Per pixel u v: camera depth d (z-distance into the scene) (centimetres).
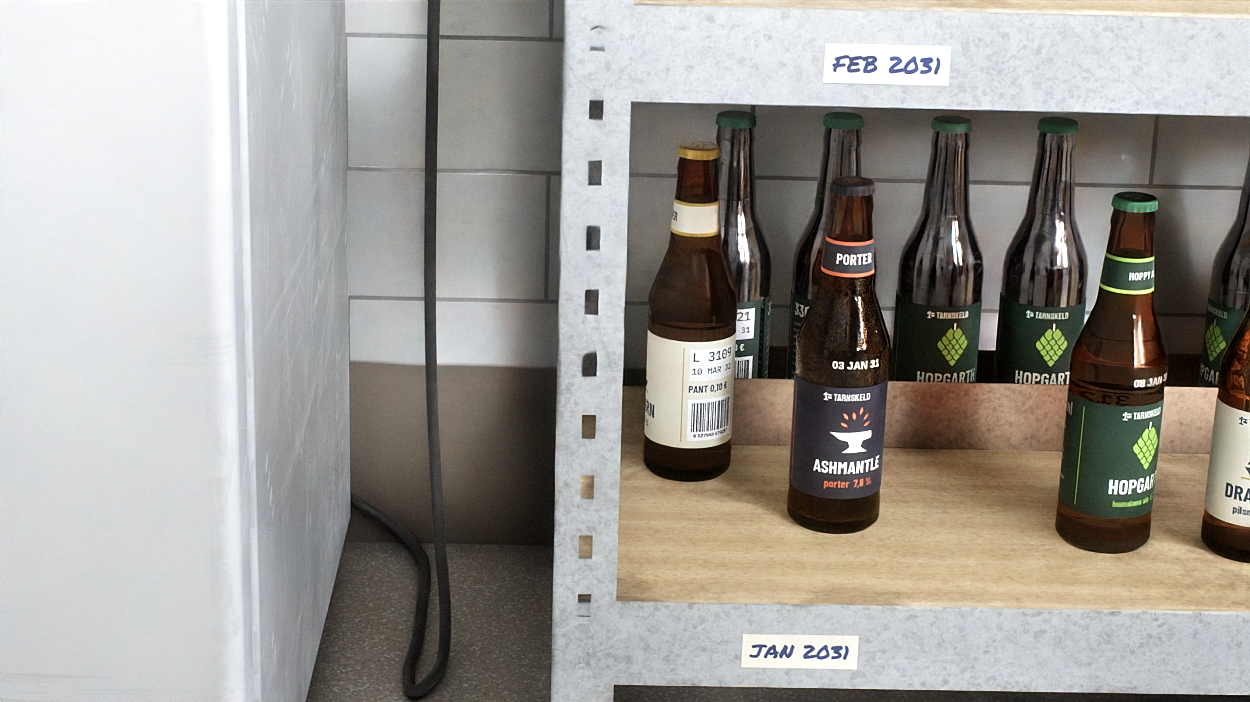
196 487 113.4
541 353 176.8
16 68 106.7
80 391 111.7
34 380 111.5
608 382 134.3
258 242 119.6
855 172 161.2
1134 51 129.0
